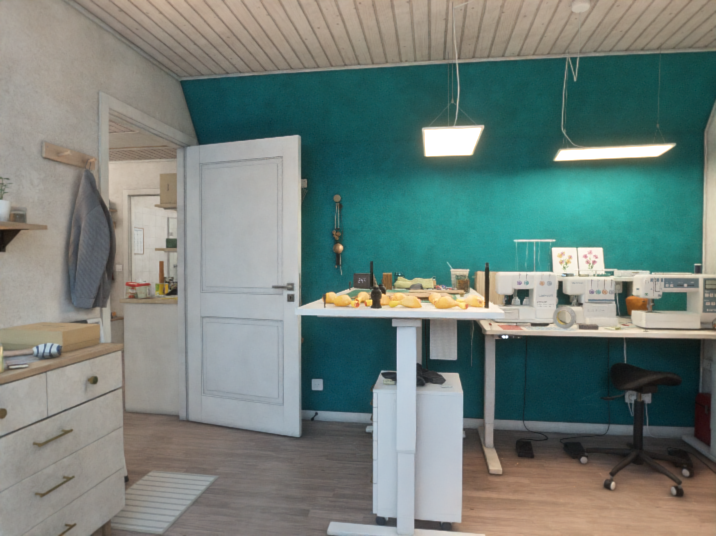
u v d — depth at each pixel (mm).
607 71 2989
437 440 2077
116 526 2121
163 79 3166
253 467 2769
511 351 3373
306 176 3567
